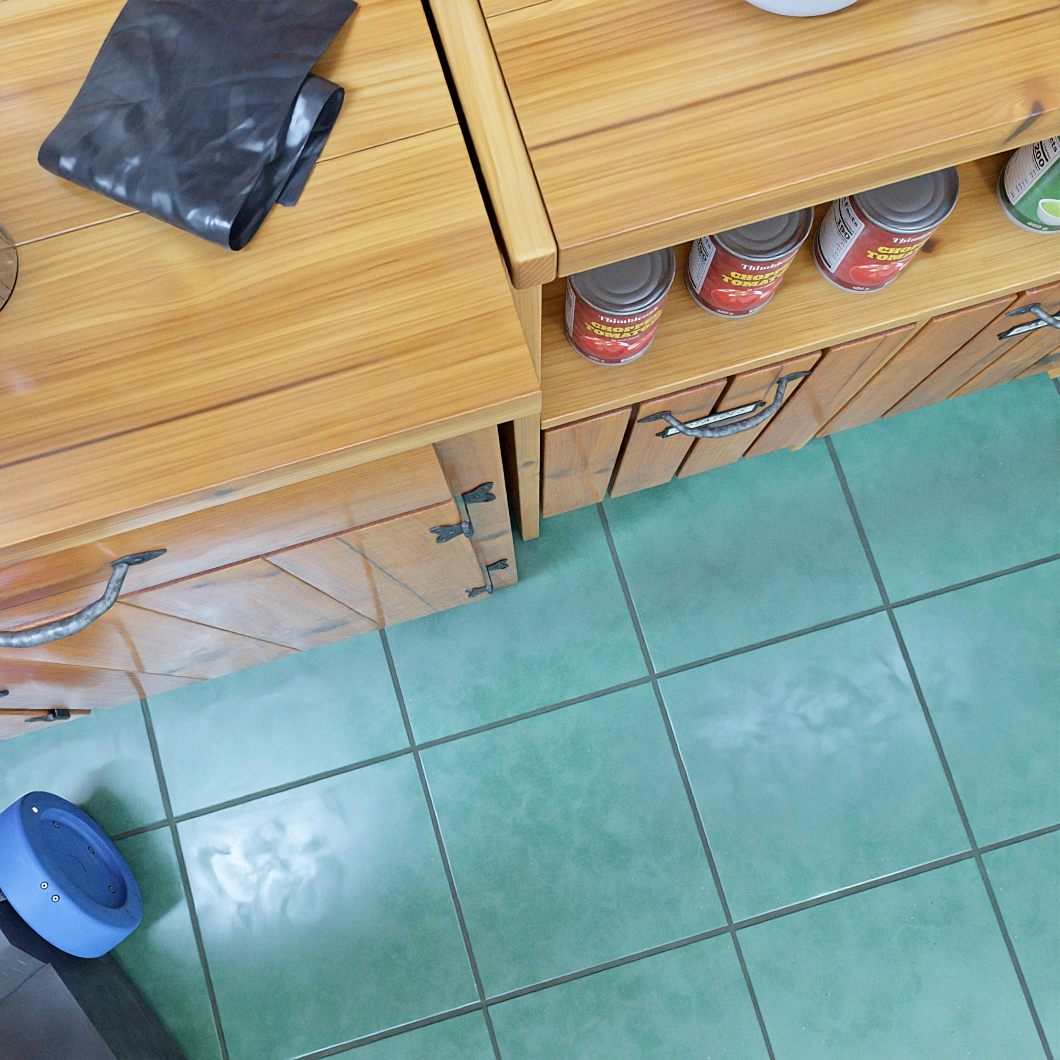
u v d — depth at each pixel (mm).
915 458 1360
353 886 1277
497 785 1296
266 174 462
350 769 1303
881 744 1297
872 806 1284
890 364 981
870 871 1270
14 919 1106
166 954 1266
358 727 1310
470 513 828
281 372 451
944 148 474
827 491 1354
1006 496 1349
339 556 738
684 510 1353
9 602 593
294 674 1323
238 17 466
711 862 1277
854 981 1249
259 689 1321
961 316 879
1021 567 1334
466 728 1308
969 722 1300
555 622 1330
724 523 1349
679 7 479
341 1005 1253
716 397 905
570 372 828
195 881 1281
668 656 1320
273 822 1292
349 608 991
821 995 1246
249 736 1311
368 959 1262
